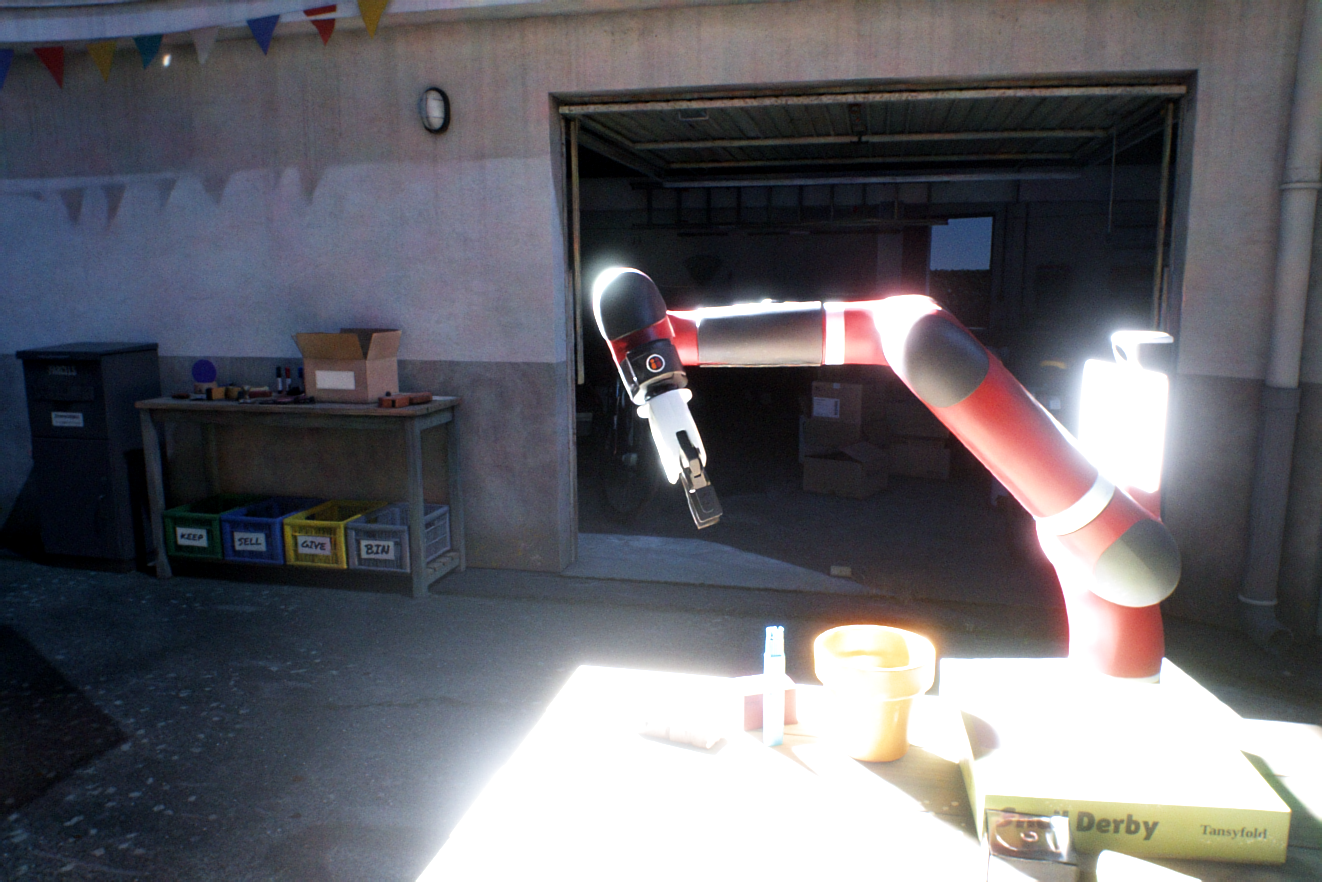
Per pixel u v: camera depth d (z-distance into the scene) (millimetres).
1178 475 3630
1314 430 3268
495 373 4164
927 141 5119
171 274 4415
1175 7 3380
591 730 1211
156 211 4376
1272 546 3298
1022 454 1187
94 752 2620
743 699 1199
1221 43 3332
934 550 4617
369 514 4093
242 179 4257
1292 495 3343
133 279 4464
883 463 5897
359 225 4177
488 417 4207
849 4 3609
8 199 4537
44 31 4106
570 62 3865
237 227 4302
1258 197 3310
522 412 4169
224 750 2649
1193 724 1084
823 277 10899
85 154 4406
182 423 4540
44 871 2091
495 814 1020
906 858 940
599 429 5422
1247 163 3322
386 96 4051
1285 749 1145
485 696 3007
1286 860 925
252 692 3031
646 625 3616
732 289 11138
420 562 3884
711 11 3718
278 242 4272
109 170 4393
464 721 2837
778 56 3695
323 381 3973
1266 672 3165
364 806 2373
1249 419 3421
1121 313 8592
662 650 3372
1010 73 3542
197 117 4252
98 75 4321
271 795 2419
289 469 4460
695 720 1189
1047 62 3501
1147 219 8703
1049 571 4284
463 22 3928
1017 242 9659
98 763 2560
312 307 4292
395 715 2876
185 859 2135
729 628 3583
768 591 4019
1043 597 3934
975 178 5725
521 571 4298
